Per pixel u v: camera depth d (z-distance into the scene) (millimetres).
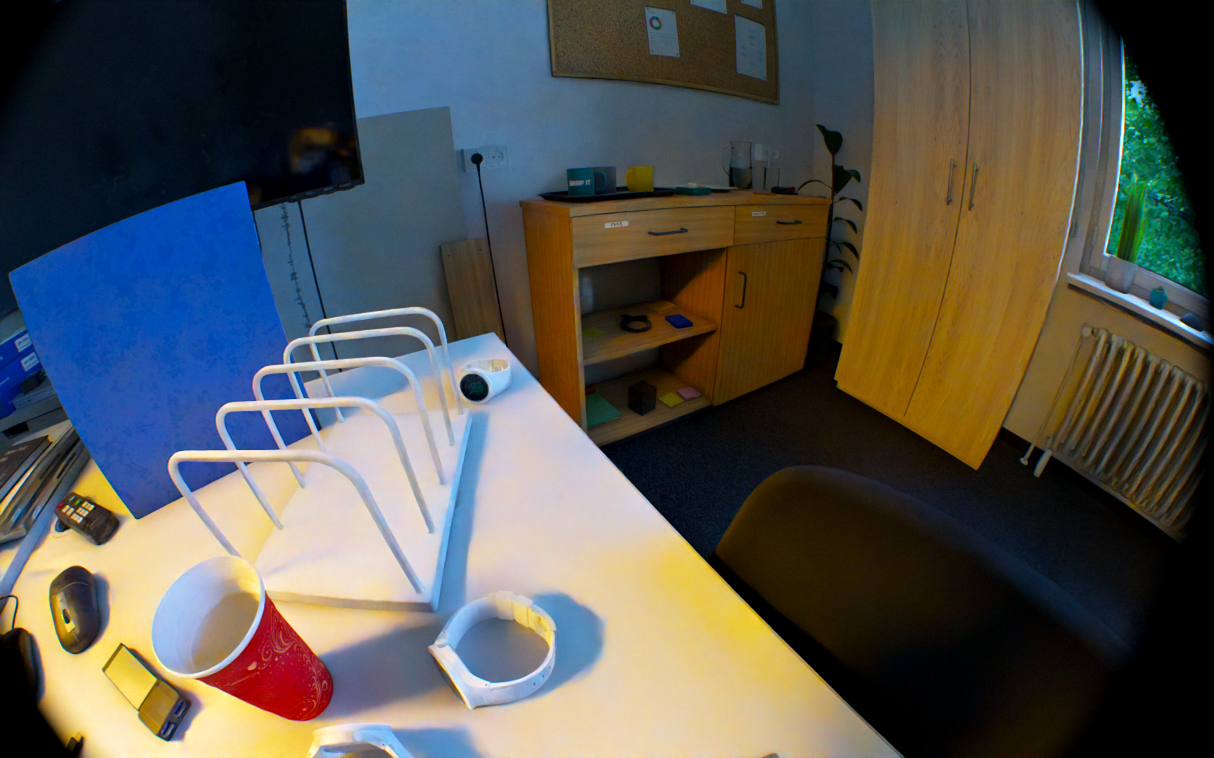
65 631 131
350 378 582
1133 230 546
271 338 385
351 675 200
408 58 976
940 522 183
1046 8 382
